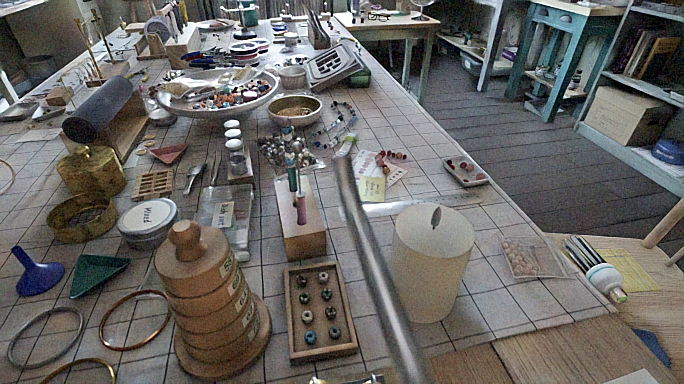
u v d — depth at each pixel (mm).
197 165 571
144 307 356
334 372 304
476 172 553
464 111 2516
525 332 336
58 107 741
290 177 434
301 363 311
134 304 359
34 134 662
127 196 506
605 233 1495
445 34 3571
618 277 676
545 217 1581
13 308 353
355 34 1716
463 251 289
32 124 699
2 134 663
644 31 1794
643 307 687
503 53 2949
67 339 326
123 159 572
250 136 656
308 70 910
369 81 853
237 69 764
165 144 631
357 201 121
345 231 449
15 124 700
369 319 347
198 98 661
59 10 2706
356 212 115
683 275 751
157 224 415
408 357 76
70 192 514
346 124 697
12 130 676
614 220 1564
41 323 339
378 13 1878
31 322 337
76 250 419
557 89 2223
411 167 571
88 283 377
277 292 372
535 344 326
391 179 541
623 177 1843
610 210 1622
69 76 931
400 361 76
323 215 474
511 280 385
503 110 2535
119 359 312
